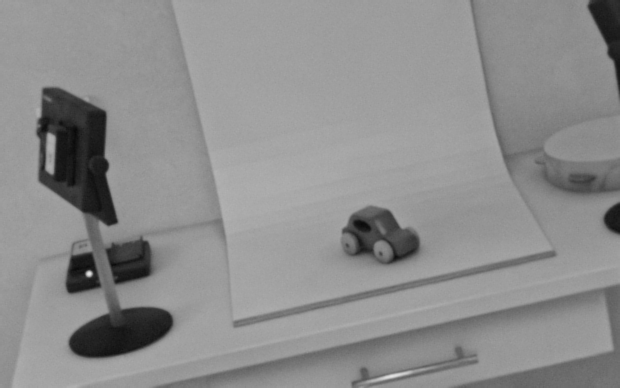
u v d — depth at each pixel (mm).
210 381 2257
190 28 2585
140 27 2599
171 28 2603
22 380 2262
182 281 2479
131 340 2285
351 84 2632
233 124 2638
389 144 2655
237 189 2652
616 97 2691
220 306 2360
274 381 2264
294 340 2214
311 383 2269
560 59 2664
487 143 2648
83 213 2273
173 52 2615
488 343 2269
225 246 2578
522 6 2632
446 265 2324
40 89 2619
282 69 2616
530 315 2260
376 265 2376
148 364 2226
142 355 2257
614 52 2147
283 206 2631
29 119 2632
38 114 2618
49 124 2285
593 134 2563
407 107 2650
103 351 2275
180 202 2693
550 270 2242
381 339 2256
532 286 2215
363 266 2383
